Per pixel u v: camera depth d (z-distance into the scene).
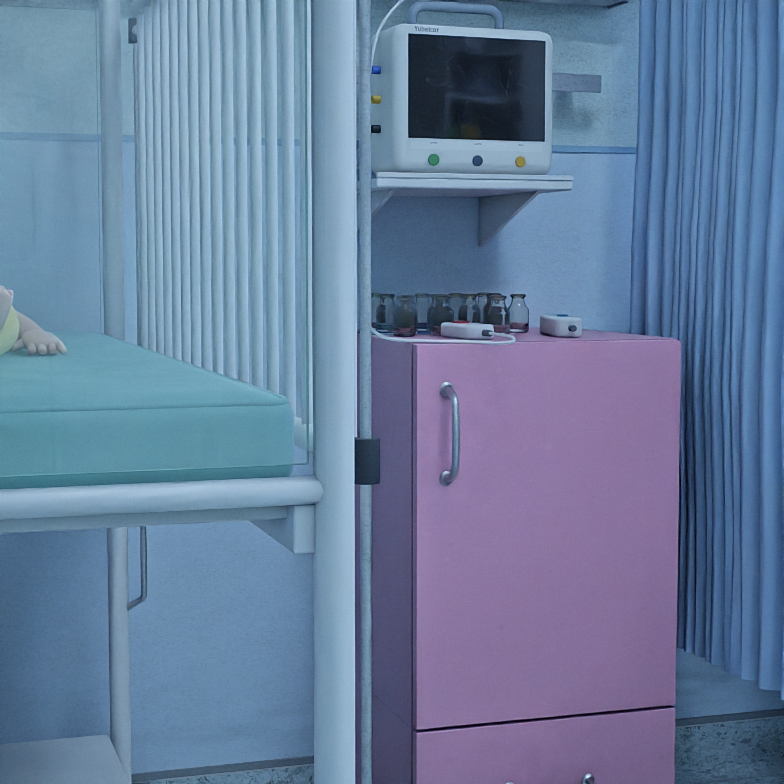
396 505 2.289
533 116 2.417
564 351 2.256
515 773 2.285
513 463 2.245
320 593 1.189
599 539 2.297
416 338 2.325
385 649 2.360
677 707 2.874
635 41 2.744
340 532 1.182
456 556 2.230
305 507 1.188
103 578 2.530
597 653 2.311
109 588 2.388
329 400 1.173
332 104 1.155
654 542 2.325
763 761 2.931
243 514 1.194
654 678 2.343
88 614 2.528
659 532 2.326
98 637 2.536
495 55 2.386
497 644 2.260
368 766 1.248
